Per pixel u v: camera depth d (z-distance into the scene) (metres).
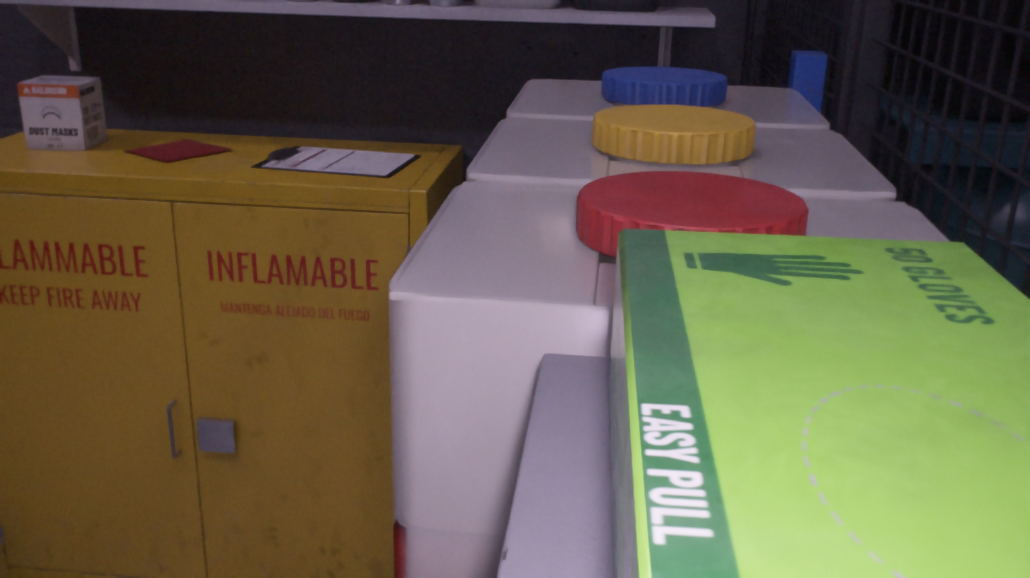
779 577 0.173
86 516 2.404
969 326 0.285
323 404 2.230
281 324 2.175
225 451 2.276
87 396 2.291
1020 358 0.264
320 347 2.184
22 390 2.304
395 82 2.454
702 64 2.359
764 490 0.199
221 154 2.310
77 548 2.438
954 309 0.298
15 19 2.507
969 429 0.226
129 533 2.407
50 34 2.409
